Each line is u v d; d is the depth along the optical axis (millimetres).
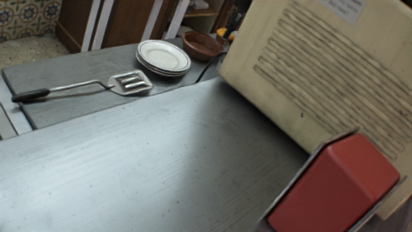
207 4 2928
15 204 316
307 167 378
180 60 982
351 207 334
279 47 540
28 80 725
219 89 632
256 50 572
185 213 396
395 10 409
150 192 401
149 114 507
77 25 2297
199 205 413
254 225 419
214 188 444
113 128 458
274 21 537
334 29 476
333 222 352
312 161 373
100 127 450
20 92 687
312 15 490
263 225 424
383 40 432
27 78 728
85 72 826
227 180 463
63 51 2415
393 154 456
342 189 341
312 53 509
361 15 444
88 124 445
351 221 336
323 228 363
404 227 521
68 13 2346
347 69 476
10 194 321
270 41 548
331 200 352
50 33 2529
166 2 2355
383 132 460
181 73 946
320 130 531
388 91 442
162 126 498
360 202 325
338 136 373
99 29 1576
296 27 515
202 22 3103
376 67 446
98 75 836
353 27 456
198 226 388
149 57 946
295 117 556
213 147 505
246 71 596
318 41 498
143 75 872
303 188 379
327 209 357
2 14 2089
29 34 2385
